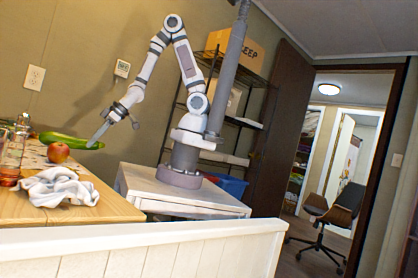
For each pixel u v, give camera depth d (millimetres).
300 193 4910
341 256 2926
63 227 414
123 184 815
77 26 1372
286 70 2541
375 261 2301
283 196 2979
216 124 856
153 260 514
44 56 1294
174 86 1840
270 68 2555
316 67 3021
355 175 6065
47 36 1291
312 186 4792
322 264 2761
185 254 571
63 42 1341
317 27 2434
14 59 1219
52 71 1330
